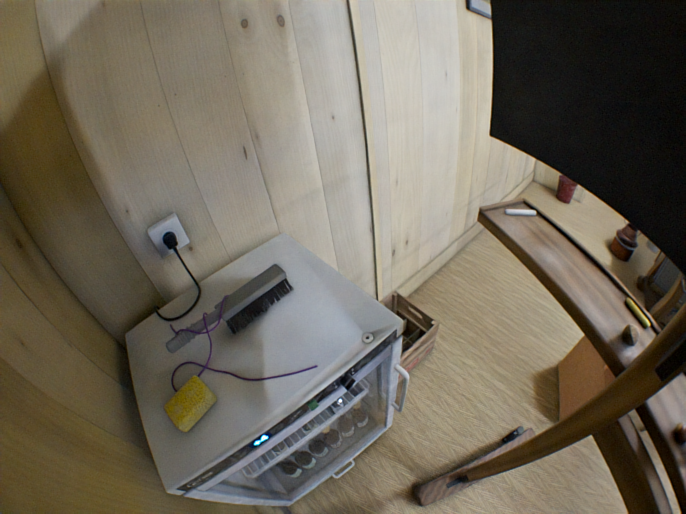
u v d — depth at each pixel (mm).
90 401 352
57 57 209
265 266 678
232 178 664
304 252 694
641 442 161
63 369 317
